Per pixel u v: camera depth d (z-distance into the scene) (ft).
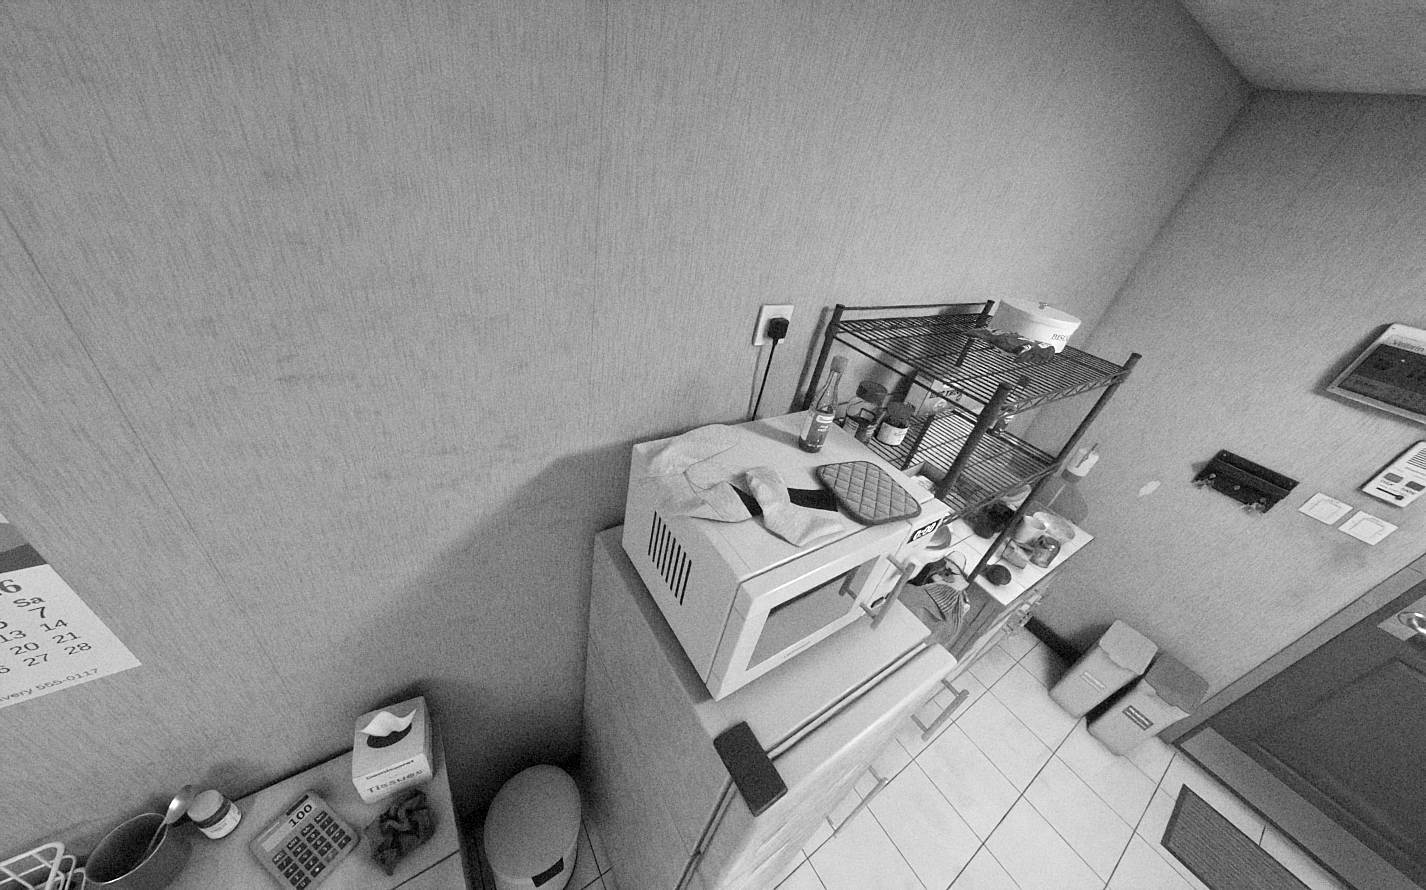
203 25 1.285
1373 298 4.793
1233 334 5.630
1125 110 4.024
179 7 1.249
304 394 1.892
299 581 2.318
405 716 2.963
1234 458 5.768
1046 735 6.600
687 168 2.233
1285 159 5.098
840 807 5.409
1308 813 5.795
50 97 1.219
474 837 4.632
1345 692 5.399
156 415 1.680
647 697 2.803
